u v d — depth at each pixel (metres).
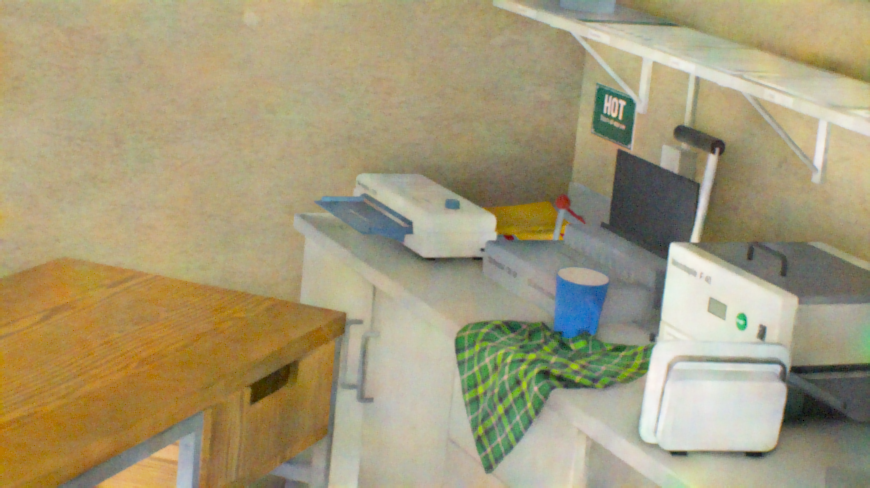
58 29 4.063
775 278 3.247
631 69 4.349
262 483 4.476
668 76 4.212
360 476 4.060
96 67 4.112
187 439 2.774
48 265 3.301
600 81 4.472
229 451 2.874
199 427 2.777
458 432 3.645
